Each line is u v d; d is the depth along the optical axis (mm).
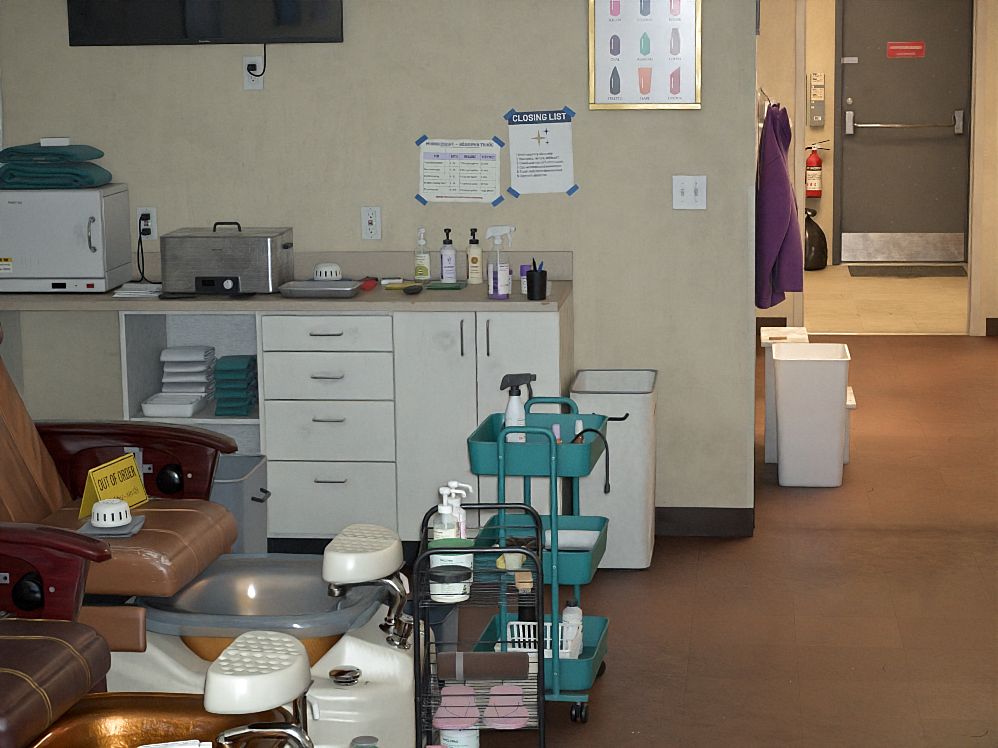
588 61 7035
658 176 7072
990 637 6038
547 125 7088
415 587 4232
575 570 5306
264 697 3804
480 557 5342
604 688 5636
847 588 6573
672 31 6976
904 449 8633
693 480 7236
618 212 7109
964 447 8654
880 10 14677
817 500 7759
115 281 7085
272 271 6893
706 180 7051
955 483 8001
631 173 7082
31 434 5253
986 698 5505
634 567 6816
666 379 7187
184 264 6920
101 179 7067
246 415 6926
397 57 7111
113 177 7302
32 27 7246
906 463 8367
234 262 6898
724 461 7211
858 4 14688
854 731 5269
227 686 3790
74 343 7422
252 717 4135
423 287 7029
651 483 6821
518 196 7140
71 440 5354
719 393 7173
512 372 6712
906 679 5672
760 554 7001
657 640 6060
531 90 7075
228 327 7324
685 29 6970
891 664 5804
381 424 6798
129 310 6807
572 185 7112
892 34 14695
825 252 14621
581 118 7070
